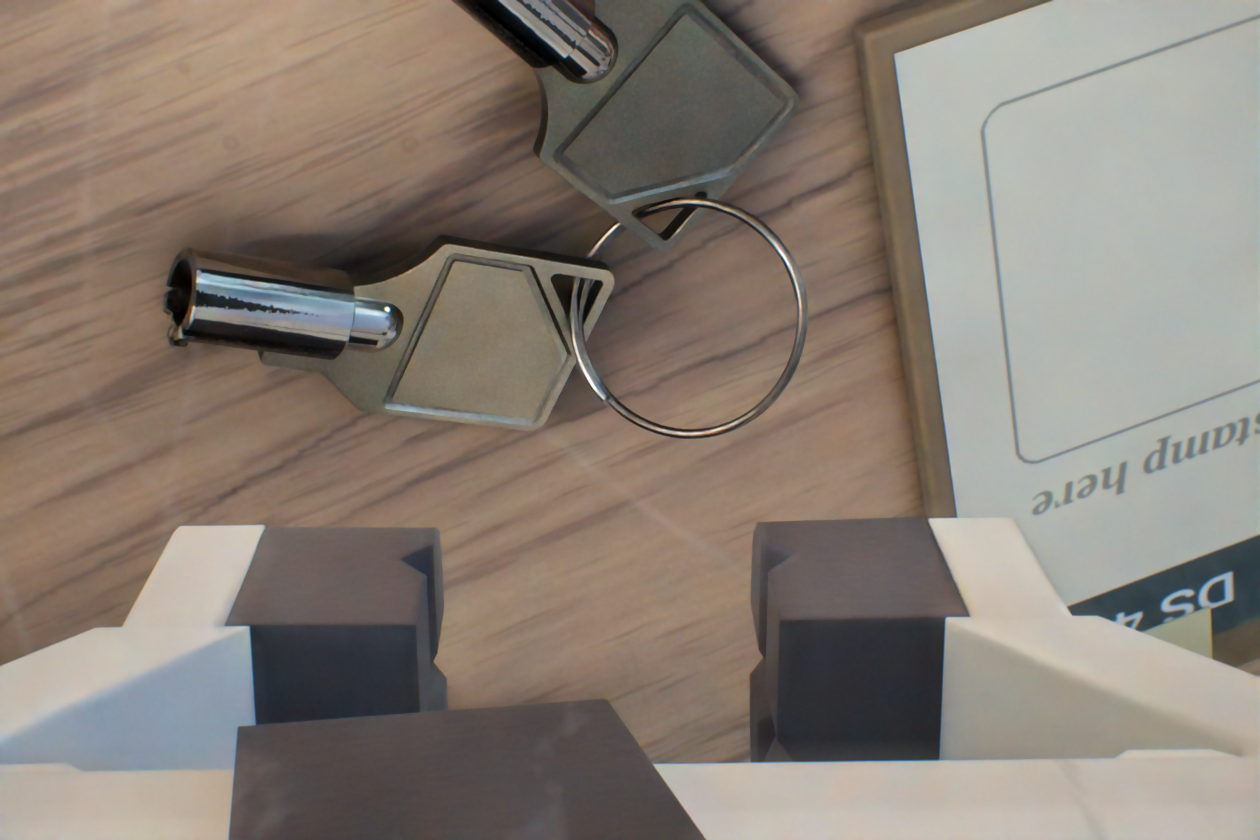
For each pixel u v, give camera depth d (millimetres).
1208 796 65
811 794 65
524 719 69
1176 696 90
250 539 112
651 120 213
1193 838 62
